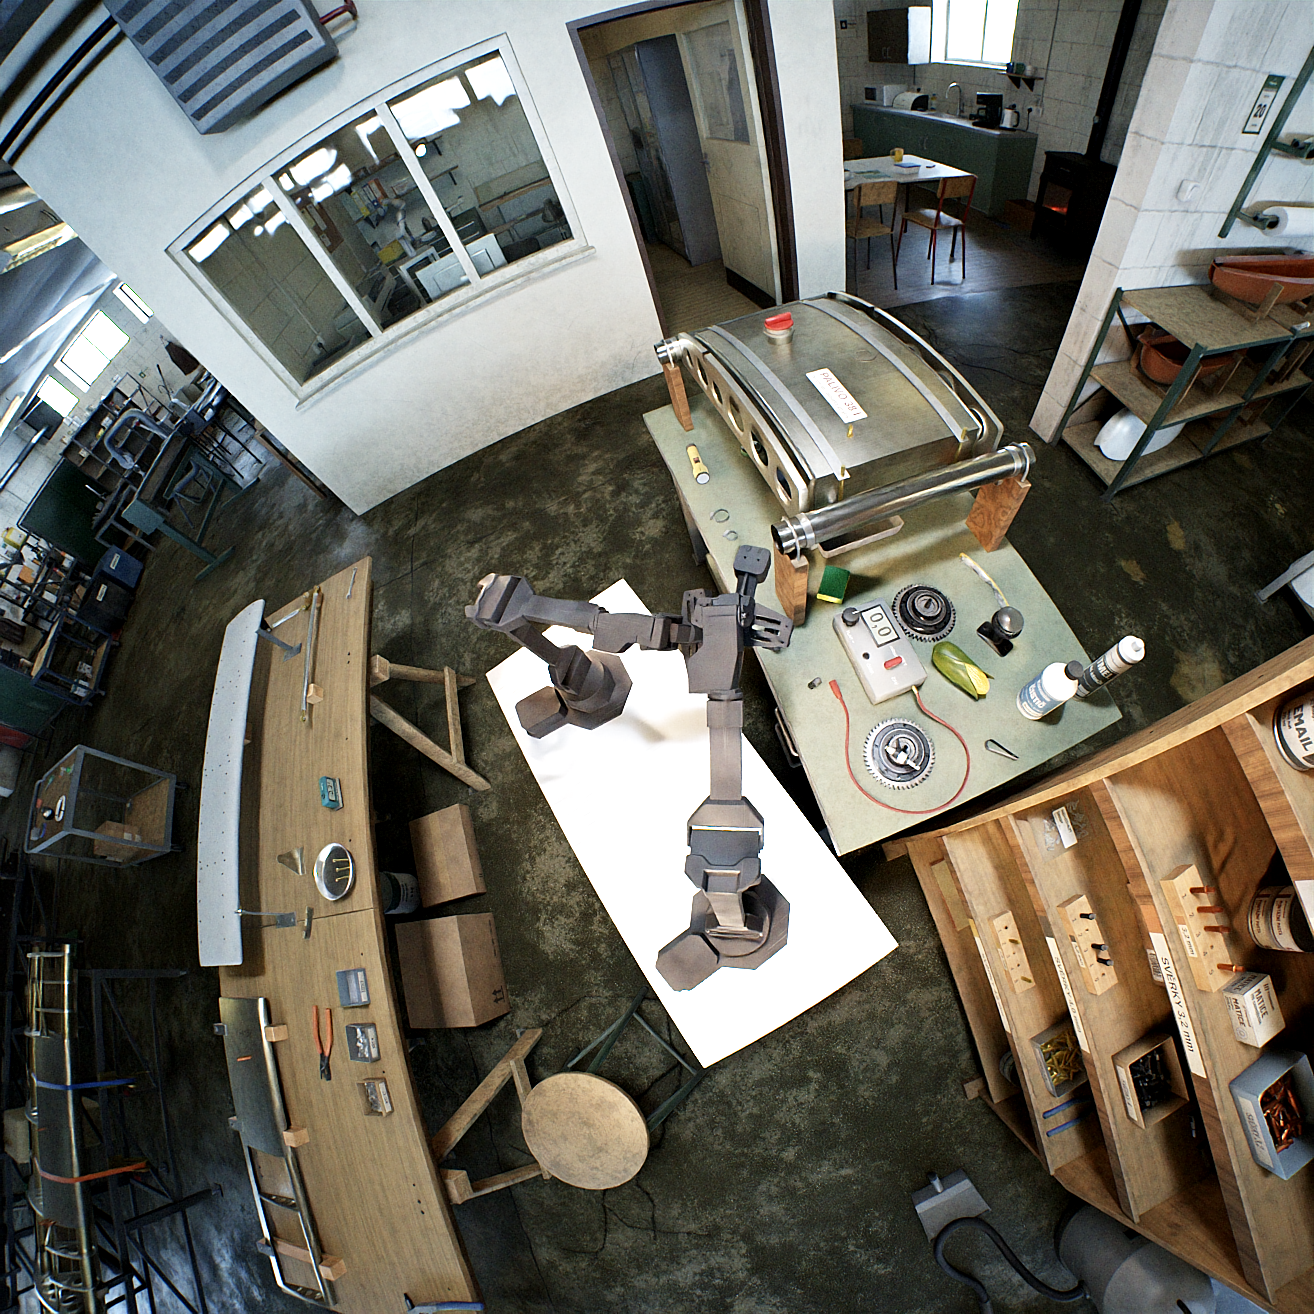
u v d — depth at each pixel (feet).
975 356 7.434
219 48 1.923
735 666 1.912
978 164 8.988
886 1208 3.030
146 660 11.491
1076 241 7.926
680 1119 4.078
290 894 3.539
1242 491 4.771
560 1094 2.942
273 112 3.171
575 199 5.809
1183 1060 1.419
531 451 9.186
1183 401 4.116
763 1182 3.528
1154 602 4.790
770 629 2.280
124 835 7.098
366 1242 2.031
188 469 18.683
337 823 3.706
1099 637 4.910
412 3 2.625
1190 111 1.579
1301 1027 0.846
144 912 7.320
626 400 9.120
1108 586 5.103
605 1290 3.135
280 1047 2.929
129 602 14.106
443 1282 1.830
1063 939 2.052
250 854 3.844
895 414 2.561
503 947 5.414
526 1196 3.906
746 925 2.403
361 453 8.806
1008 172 8.644
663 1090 4.273
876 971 4.293
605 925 5.257
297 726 4.316
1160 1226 0.942
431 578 8.407
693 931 2.976
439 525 9.002
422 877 5.796
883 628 2.996
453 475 9.617
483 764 6.550
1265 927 1.073
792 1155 3.610
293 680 4.616
